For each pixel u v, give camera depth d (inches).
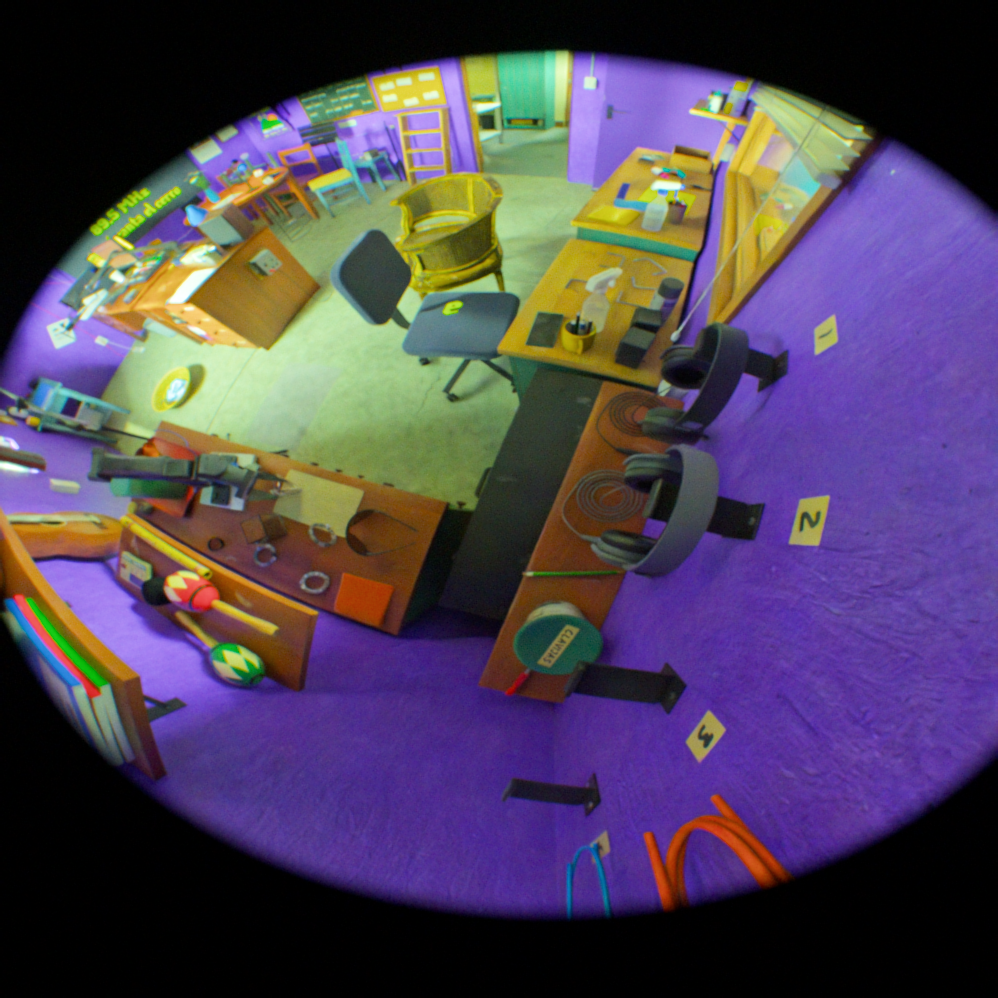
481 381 66.60
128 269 43.59
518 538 32.90
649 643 13.74
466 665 27.92
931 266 3.86
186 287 39.89
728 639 8.63
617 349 31.44
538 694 21.15
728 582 10.28
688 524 10.21
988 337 2.95
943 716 2.06
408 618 32.90
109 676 4.63
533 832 8.48
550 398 35.18
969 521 3.29
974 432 3.45
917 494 4.56
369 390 66.36
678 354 16.26
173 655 12.73
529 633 17.01
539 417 34.83
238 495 25.98
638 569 11.75
